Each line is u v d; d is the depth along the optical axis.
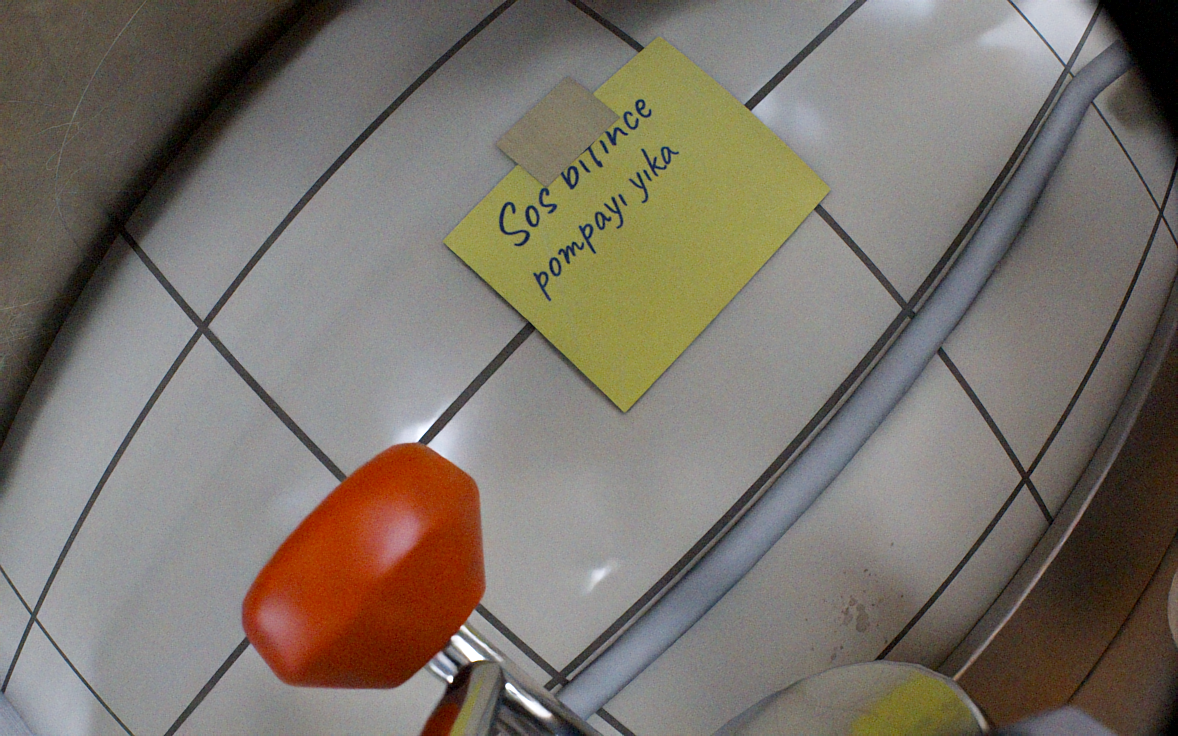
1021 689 0.208
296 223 0.229
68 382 0.241
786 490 0.213
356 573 0.080
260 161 0.228
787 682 0.231
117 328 0.237
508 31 0.217
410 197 0.225
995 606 0.218
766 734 0.138
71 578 0.250
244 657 0.245
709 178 0.217
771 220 0.216
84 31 0.135
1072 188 0.204
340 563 0.080
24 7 0.106
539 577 0.234
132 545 0.245
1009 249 0.210
